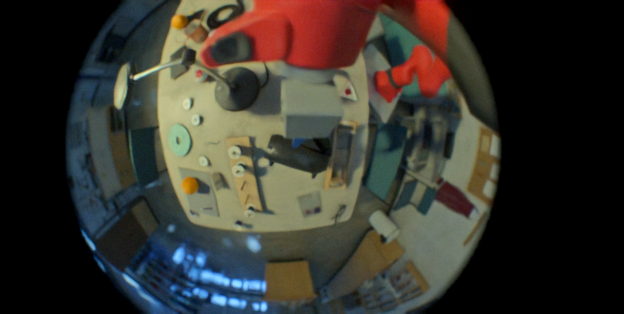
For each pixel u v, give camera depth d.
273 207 0.520
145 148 0.447
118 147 0.771
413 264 0.506
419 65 0.205
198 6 0.239
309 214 0.531
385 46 0.915
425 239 0.555
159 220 1.516
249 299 2.781
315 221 0.558
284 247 1.642
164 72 0.335
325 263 1.959
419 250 0.558
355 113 0.431
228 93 0.372
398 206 0.988
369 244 1.403
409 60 0.248
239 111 0.414
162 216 1.472
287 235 1.551
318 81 0.091
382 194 0.479
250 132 0.435
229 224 0.546
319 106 0.087
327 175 0.471
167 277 0.992
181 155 0.432
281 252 1.688
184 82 0.365
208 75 0.351
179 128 0.403
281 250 1.668
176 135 0.409
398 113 1.165
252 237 1.546
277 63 0.091
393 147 0.450
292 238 1.577
